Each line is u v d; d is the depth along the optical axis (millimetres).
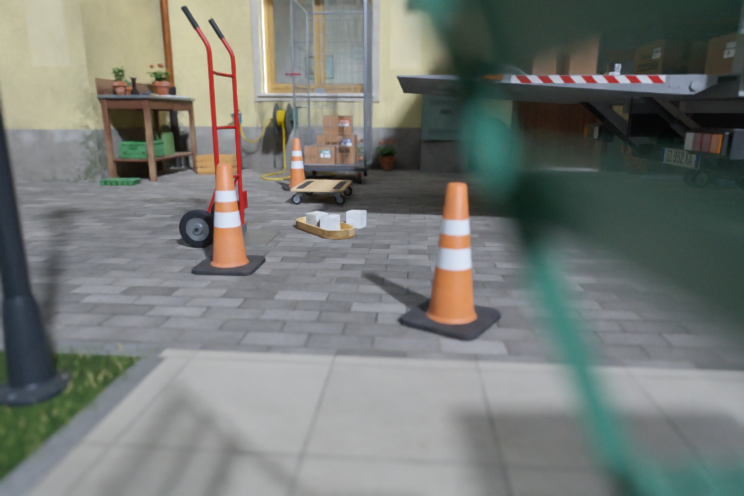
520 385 1332
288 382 1341
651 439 1112
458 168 6351
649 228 168
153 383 1333
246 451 1066
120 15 5511
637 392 1301
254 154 6754
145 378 1356
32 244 2744
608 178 183
